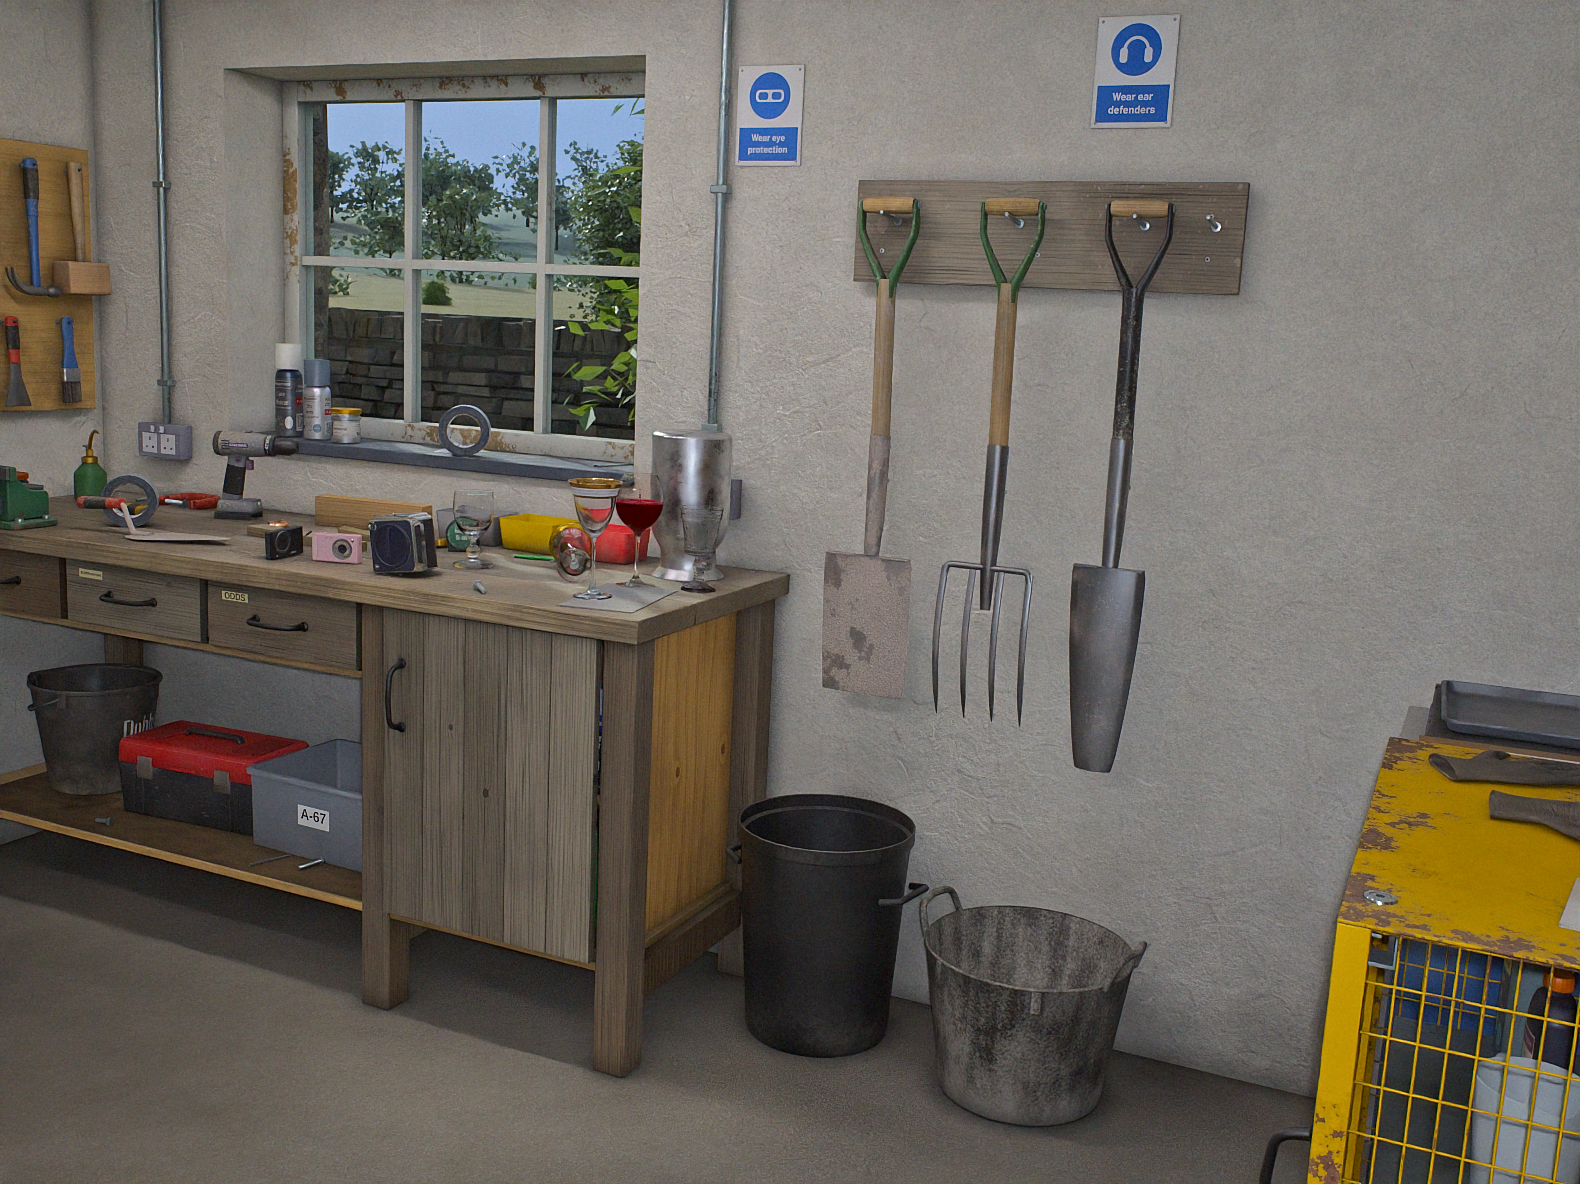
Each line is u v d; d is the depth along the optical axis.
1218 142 2.775
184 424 3.949
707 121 3.202
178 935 3.434
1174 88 2.795
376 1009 3.122
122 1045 2.924
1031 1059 2.733
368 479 3.717
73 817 3.531
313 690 3.887
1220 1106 2.891
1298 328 2.761
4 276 3.718
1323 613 2.810
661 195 3.271
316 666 3.085
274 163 3.922
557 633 2.787
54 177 3.813
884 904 2.938
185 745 3.524
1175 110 2.799
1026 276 2.924
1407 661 2.760
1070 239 2.878
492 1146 2.635
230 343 3.857
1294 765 2.870
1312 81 2.694
